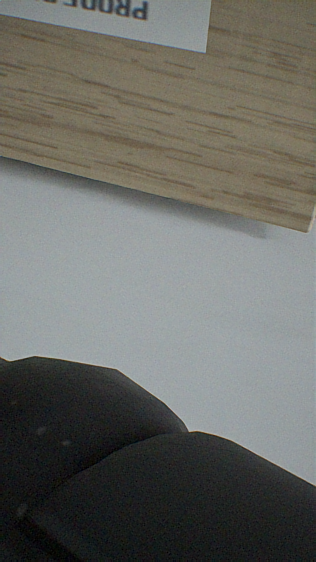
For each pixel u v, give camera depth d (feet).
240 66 1.685
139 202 1.885
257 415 1.686
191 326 1.760
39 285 1.772
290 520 0.231
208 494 0.236
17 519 0.249
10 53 1.742
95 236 1.836
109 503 0.237
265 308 1.795
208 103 1.731
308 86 1.684
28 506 0.249
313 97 1.693
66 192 1.880
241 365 1.731
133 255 1.824
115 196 1.887
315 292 1.823
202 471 0.243
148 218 1.869
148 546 0.227
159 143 1.788
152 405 0.270
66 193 1.879
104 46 1.706
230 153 1.775
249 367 1.731
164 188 1.836
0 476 0.253
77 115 1.785
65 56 1.728
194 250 1.843
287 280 1.830
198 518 0.231
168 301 1.782
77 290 1.774
